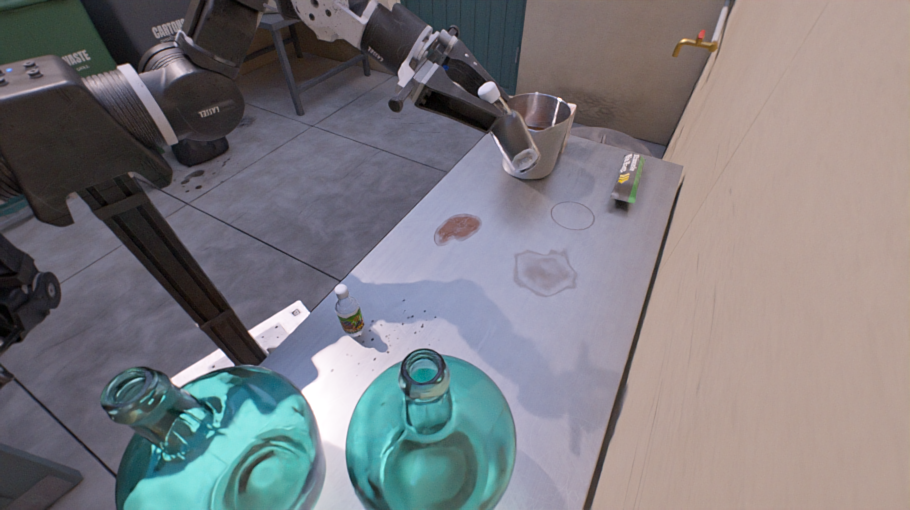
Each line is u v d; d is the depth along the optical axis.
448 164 2.450
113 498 1.218
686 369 0.366
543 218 0.846
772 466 0.188
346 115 2.868
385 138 2.655
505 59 2.864
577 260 0.763
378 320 0.668
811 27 0.436
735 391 0.255
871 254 0.182
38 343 1.585
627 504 0.370
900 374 0.140
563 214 0.855
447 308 0.685
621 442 0.490
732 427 0.240
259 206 2.169
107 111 0.450
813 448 0.167
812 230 0.245
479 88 0.413
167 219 2.093
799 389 0.192
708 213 0.549
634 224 0.834
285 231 2.034
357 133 2.697
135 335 1.612
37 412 1.397
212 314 0.730
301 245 1.966
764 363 0.234
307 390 0.584
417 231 0.817
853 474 0.142
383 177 2.355
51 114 0.416
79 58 1.977
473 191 0.909
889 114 0.215
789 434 0.185
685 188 0.882
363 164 2.446
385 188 2.283
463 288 0.715
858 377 0.159
